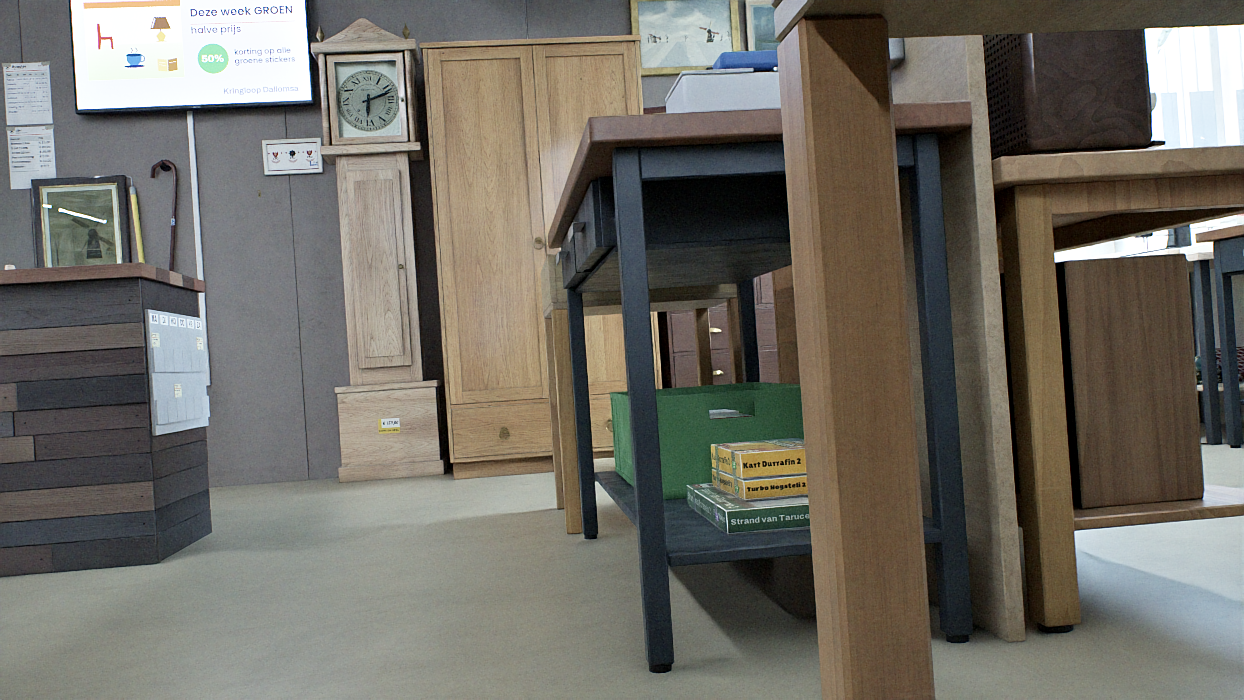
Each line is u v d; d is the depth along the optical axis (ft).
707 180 6.217
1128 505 5.861
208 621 7.210
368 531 10.932
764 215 6.250
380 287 16.491
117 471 9.743
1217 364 14.621
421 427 16.482
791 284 11.278
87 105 16.605
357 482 16.187
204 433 11.575
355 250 16.480
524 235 15.659
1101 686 4.678
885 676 1.669
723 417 8.076
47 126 16.772
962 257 5.663
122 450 9.755
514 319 15.623
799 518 5.782
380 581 8.210
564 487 9.866
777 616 6.296
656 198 6.184
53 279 9.640
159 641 6.728
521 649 5.948
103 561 9.712
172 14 16.762
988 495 5.544
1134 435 5.869
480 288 15.579
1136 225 7.061
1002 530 5.439
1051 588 5.530
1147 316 5.889
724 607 6.609
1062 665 5.009
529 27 17.597
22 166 16.724
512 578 7.976
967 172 5.536
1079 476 5.843
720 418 8.073
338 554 9.617
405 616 6.958
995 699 4.603
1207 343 13.495
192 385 11.106
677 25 17.801
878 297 1.678
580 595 7.231
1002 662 5.117
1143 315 5.887
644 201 6.177
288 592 8.024
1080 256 18.534
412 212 16.785
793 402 7.461
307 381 17.127
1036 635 5.534
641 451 5.318
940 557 5.525
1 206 16.683
